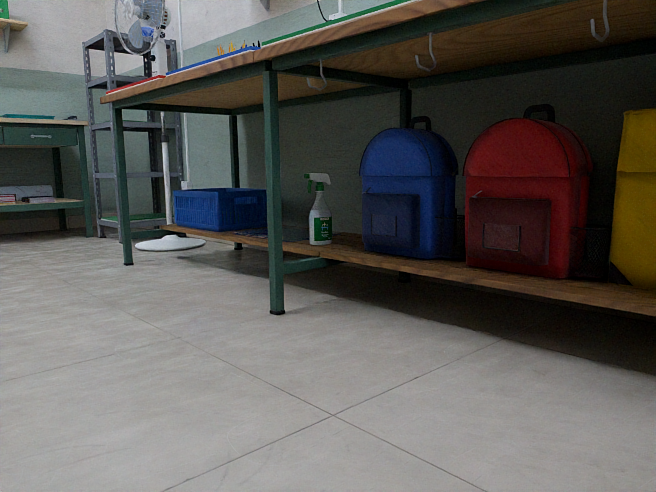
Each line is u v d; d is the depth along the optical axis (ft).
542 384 3.457
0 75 11.721
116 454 2.690
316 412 3.118
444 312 5.171
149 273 7.321
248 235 6.764
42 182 12.526
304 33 4.255
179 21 10.318
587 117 4.932
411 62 5.082
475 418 3.012
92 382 3.605
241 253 8.890
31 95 12.176
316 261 5.441
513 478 2.431
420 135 4.914
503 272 4.324
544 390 3.365
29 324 4.984
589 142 4.945
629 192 3.693
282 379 3.609
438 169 4.834
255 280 6.763
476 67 5.397
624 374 3.594
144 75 11.537
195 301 5.750
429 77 5.852
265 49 4.585
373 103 6.883
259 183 9.005
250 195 7.598
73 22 12.612
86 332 4.714
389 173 5.115
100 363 3.956
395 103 6.612
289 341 4.390
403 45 4.349
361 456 2.638
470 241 4.397
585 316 4.959
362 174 5.400
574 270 4.136
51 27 12.305
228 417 3.072
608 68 4.748
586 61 4.617
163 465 2.584
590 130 4.925
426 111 6.278
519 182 4.147
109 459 2.644
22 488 2.411
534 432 2.843
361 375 3.656
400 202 4.904
